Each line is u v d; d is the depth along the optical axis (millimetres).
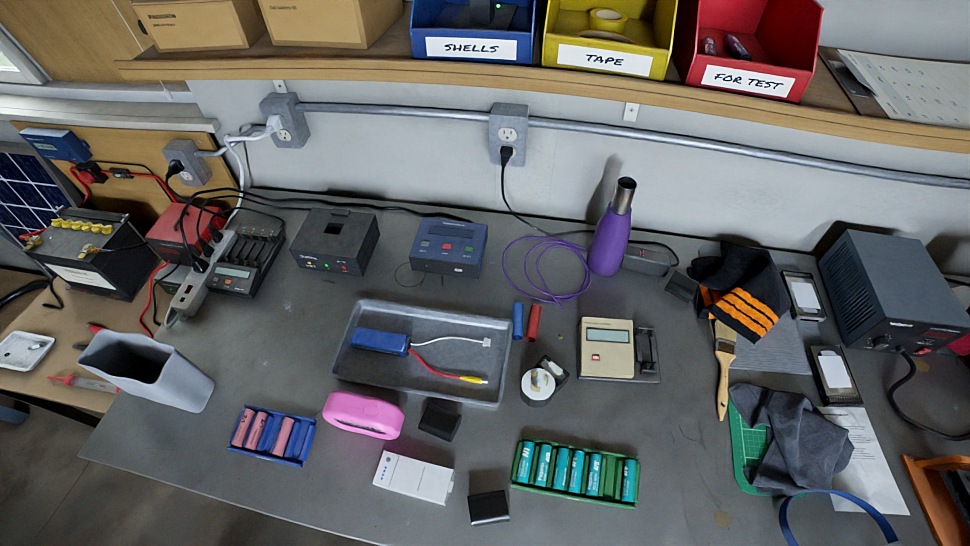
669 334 808
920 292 706
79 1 840
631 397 734
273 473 653
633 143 818
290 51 568
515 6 601
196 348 791
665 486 639
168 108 968
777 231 916
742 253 864
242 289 840
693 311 838
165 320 818
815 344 778
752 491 623
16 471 1440
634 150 830
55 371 963
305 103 846
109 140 992
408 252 936
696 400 725
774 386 734
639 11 604
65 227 1037
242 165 983
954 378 728
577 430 701
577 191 940
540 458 656
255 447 666
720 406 704
